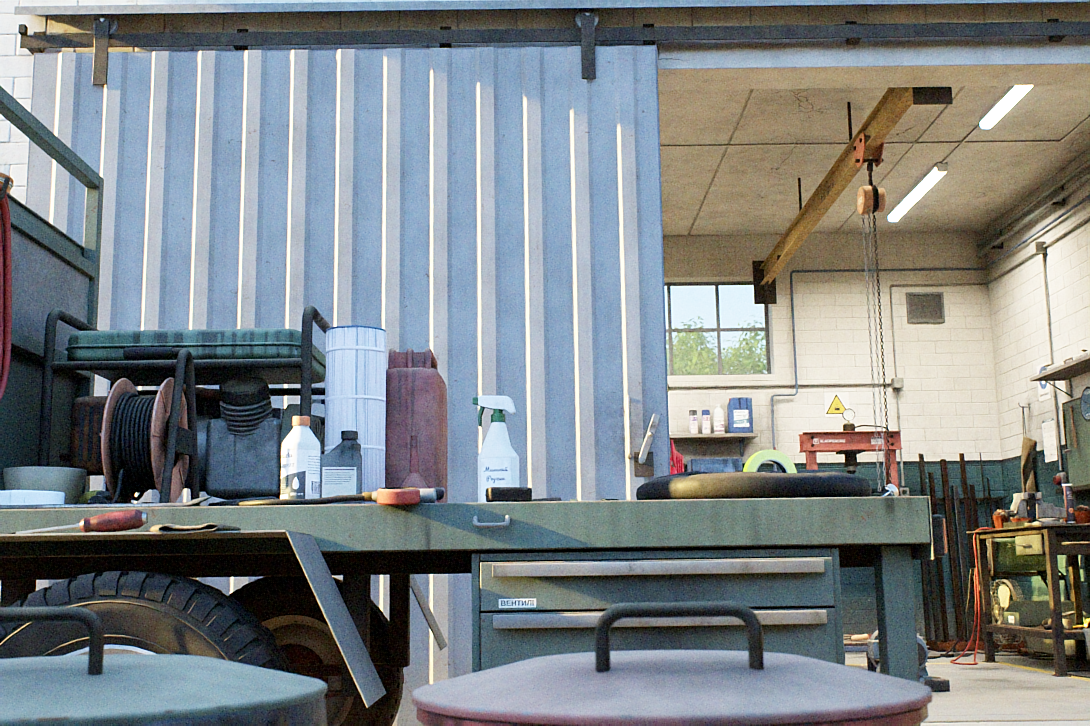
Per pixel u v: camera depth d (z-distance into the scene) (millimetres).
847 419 9415
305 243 5200
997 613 8869
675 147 7948
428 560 2549
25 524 2336
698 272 9976
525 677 820
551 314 5166
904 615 2372
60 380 3517
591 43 5341
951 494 9684
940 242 10025
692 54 5467
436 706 800
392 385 3268
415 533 2335
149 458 2789
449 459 5052
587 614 2284
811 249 10012
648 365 5131
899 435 9349
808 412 9789
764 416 9782
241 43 5383
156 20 5485
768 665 817
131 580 2111
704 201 9121
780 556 2353
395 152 5264
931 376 9840
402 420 3252
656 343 5147
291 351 3173
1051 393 8763
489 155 5263
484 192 5235
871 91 7063
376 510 2342
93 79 5307
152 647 2099
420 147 5287
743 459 9725
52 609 807
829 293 9952
